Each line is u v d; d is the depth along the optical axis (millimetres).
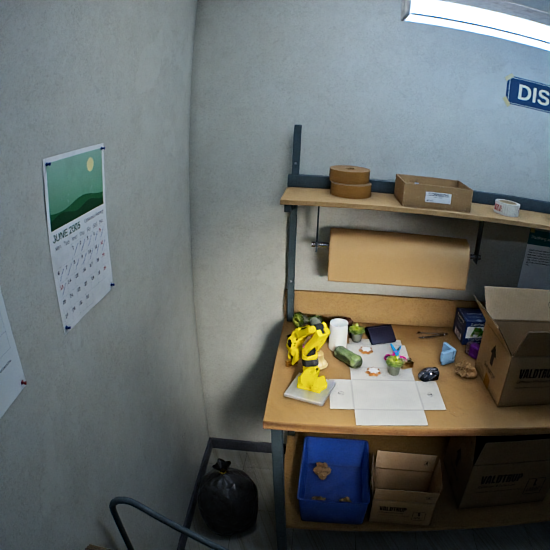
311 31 1578
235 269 2046
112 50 940
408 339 2047
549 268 2082
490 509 2010
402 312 2138
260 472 2395
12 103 599
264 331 2196
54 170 806
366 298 2100
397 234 1775
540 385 1610
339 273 1760
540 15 1030
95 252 1067
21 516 696
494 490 1968
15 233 700
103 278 1130
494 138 1800
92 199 1016
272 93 1695
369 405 1594
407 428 1504
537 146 1813
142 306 1453
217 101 1695
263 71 1649
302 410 1543
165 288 1683
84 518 985
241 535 1995
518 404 1639
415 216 1960
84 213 980
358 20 1561
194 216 1922
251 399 2380
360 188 1682
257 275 2063
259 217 1940
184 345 1984
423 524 1910
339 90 1701
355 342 1980
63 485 897
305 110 1735
